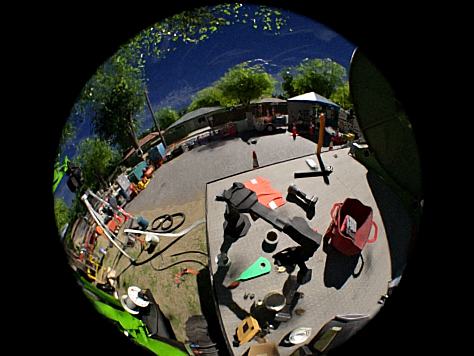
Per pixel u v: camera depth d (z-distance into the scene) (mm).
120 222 2454
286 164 1205
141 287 890
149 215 2456
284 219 291
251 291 407
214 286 448
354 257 309
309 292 305
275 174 1104
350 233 376
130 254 1471
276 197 858
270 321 236
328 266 370
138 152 5362
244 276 473
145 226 2068
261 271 477
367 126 565
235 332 202
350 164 951
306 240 223
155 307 424
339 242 358
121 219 2563
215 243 680
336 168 962
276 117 5393
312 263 430
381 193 452
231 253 609
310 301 259
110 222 1927
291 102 5745
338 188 754
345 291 185
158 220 2251
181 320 575
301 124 5890
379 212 366
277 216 309
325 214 630
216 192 1082
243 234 687
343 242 328
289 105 5910
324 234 530
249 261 550
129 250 1560
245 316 288
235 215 668
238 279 466
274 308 264
